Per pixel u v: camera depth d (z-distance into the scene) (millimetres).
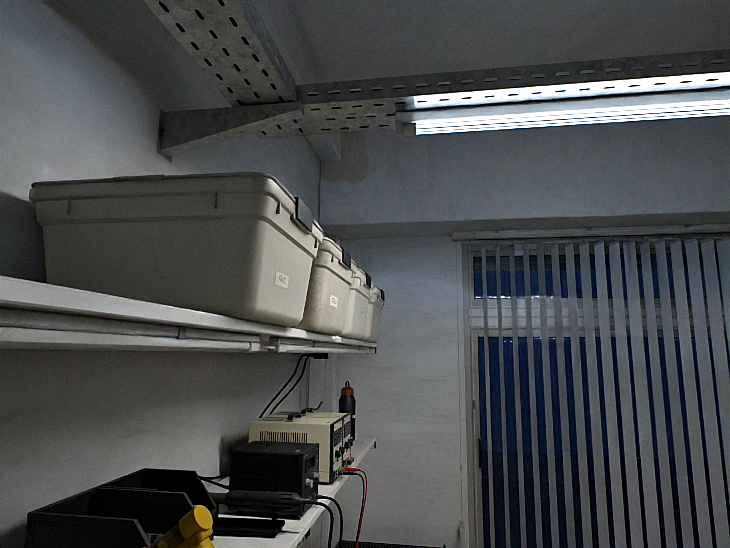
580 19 1756
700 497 2255
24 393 729
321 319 1025
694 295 2415
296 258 814
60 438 797
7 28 710
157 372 1072
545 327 2476
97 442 882
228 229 647
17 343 349
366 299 1571
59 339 384
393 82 1048
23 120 735
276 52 951
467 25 1794
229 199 643
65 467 806
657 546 2229
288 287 786
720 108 989
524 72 1003
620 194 2303
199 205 650
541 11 1717
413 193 2471
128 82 987
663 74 956
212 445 1324
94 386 877
